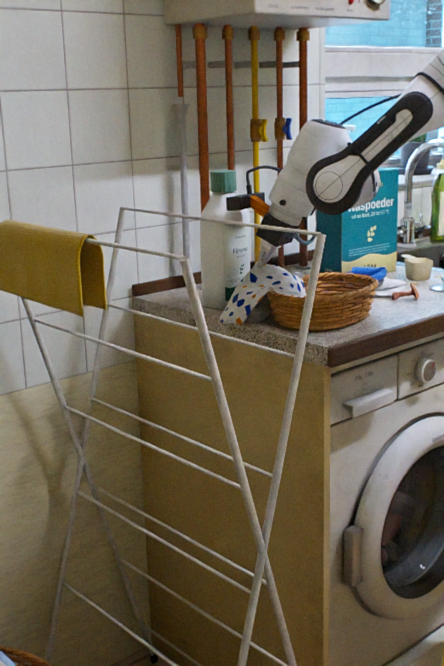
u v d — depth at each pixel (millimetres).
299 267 2195
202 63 1872
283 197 1628
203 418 1840
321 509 1618
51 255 1470
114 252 1824
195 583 1986
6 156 1692
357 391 1659
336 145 1587
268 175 2164
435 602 1911
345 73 2540
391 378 1723
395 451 1740
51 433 1877
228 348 1732
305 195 1620
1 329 1753
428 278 2029
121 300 1936
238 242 1780
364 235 2052
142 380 1988
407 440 1756
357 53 2559
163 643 2145
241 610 1871
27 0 1662
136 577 2116
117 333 1945
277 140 2076
